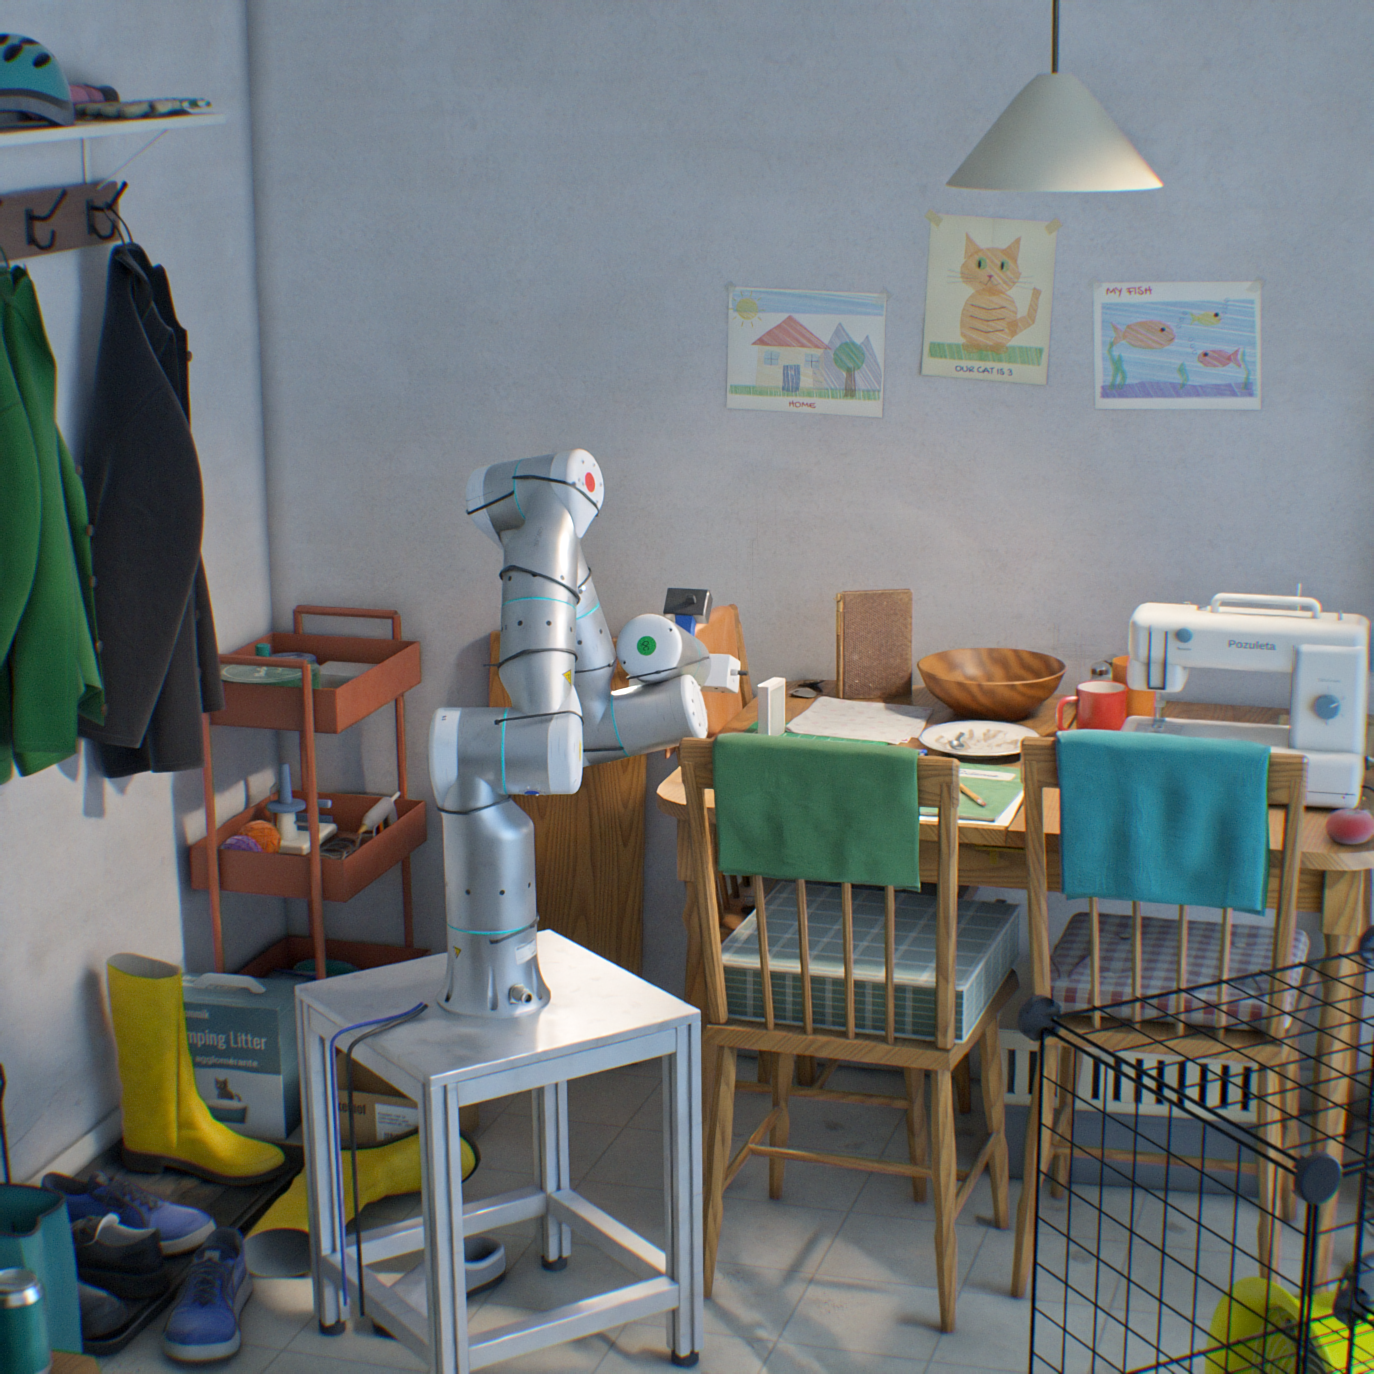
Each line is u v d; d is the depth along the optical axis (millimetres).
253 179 4817
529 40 4603
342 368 4856
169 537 4250
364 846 4704
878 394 4575
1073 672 4595
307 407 4895
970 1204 4307
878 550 4645
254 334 4870
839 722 4376
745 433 4663
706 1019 4079
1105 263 4409
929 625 4651
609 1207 4314
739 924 4323
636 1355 3827
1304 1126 4583
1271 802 3639
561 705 3609
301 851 4887
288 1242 4184
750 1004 3901
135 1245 3973
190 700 4338
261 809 4975
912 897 4176
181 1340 3778
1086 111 3802
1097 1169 4360
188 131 4565
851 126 4477
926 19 4396
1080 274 4426
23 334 3866
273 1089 4560
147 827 4590
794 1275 4070
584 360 4717
